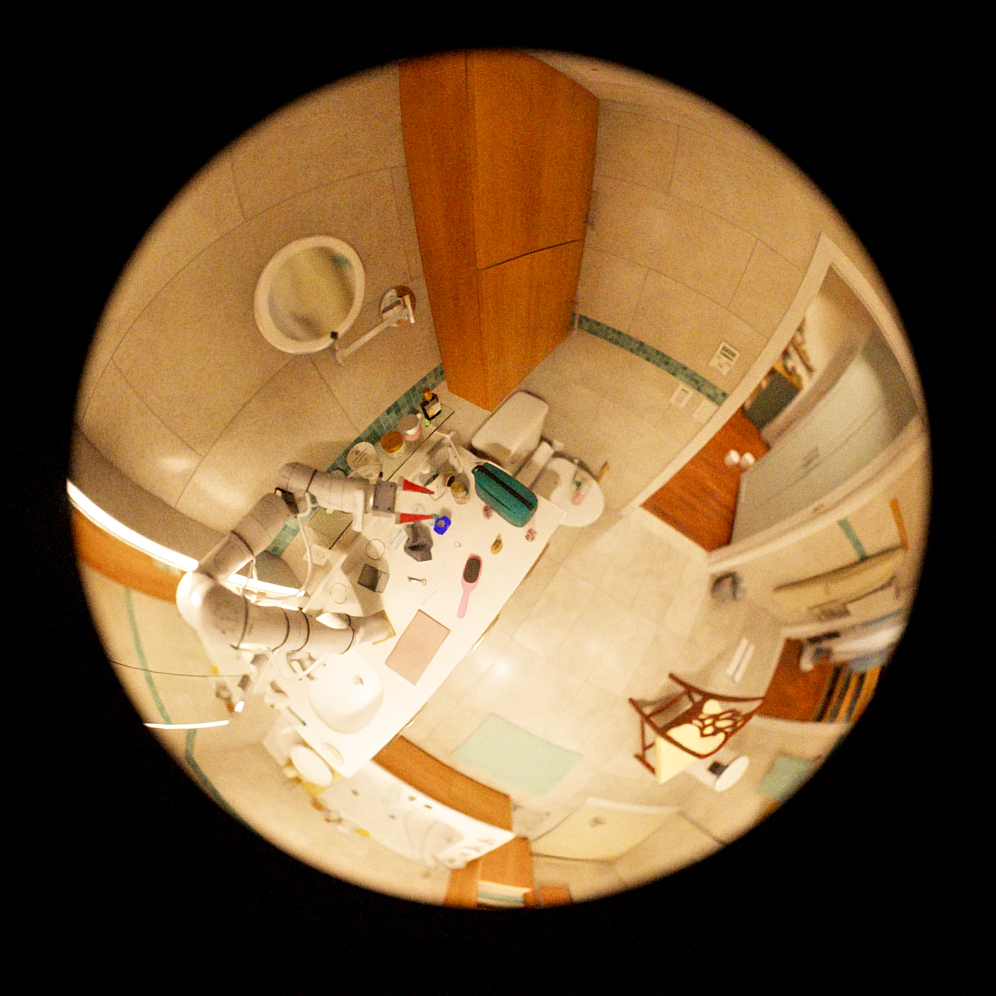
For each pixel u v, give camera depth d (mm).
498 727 1201
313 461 554
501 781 966
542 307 715
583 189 434
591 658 1420
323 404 502
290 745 681
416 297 543
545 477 1514
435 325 648
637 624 1504
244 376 299
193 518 281
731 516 1831
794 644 1110
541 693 1323
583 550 1770
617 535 1811
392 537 934
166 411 169
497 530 974
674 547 1744
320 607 795
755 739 598
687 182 263
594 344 1017
